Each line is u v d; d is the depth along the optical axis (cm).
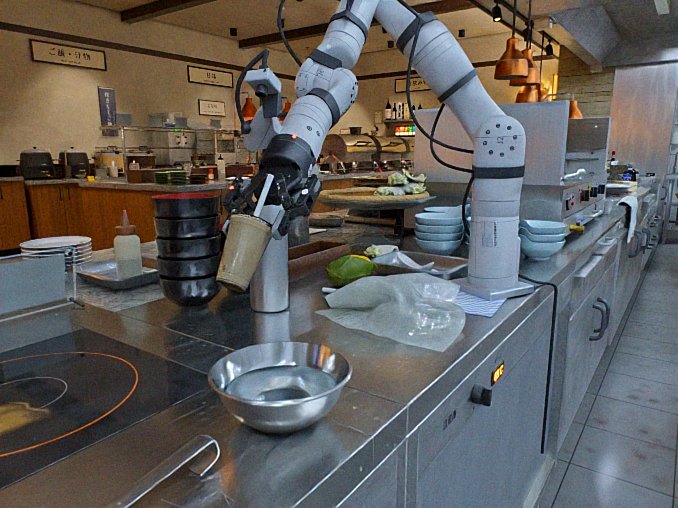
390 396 58.0
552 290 114.0
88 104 625.0
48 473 44.4
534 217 149.4
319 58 82.1
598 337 184.1
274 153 69.9
